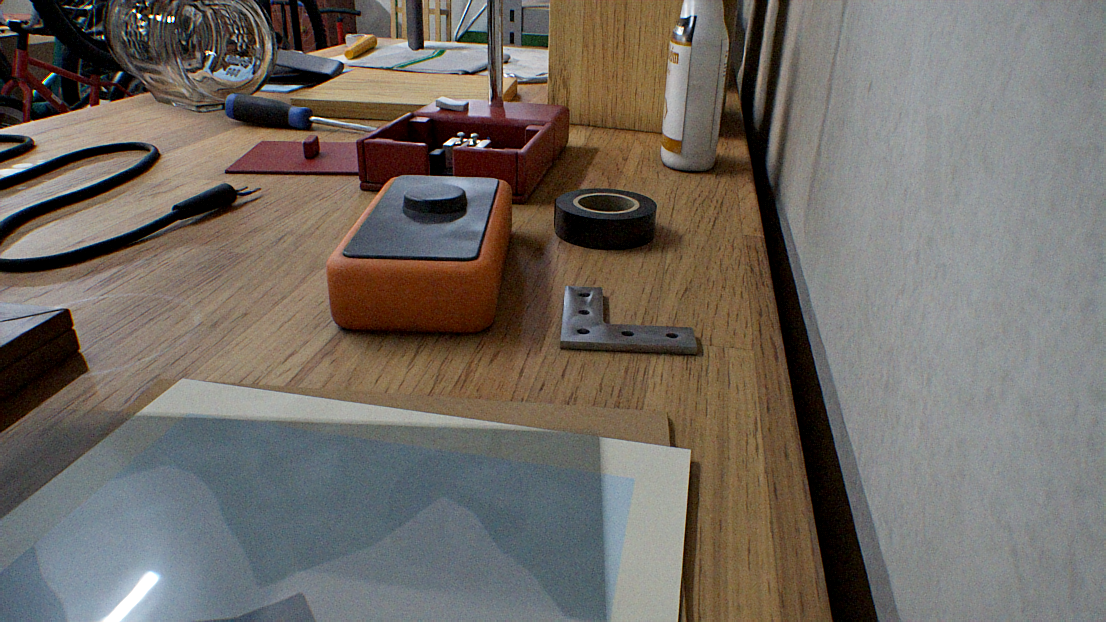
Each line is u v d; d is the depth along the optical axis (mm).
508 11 1379
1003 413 162
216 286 382
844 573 279
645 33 703
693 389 308
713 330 357
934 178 225
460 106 618
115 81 3288
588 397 300
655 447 264
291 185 541
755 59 1033
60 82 3453
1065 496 134
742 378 317
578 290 383
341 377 307
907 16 274
